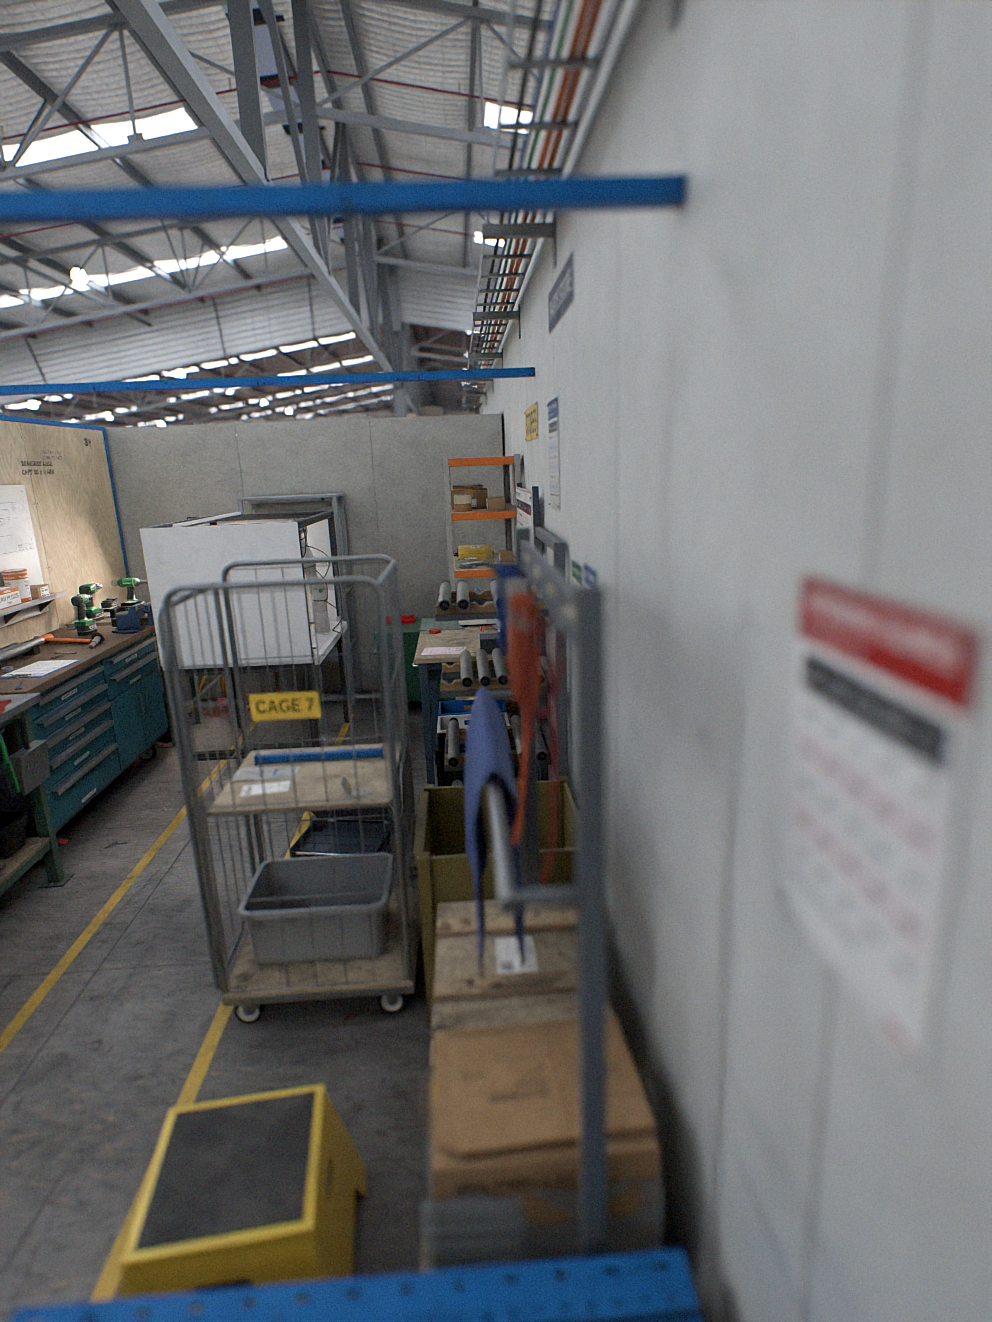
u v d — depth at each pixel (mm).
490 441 5738
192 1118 1701
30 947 2948
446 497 4286
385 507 5821
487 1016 1782
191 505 5738
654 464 1466
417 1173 1936
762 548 964
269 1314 1177
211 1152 1614
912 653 645
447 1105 1443
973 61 542
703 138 1103
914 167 616
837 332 751
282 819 3957
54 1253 1771
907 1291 712
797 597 871
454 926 2107
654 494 1478
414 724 5350
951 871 611
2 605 3975
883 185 660
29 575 4459
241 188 1156
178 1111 1724
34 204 1146
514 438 4833
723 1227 1275
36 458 4631
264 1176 1553
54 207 1148
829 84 742
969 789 587
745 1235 1165
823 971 853
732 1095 1193
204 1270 1422
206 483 5702
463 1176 1334
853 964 775
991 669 555
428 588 6001
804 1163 932
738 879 1115
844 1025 810
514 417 4748
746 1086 1126
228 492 5728
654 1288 1193
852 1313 826
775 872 976
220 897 3245
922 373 619
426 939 2368
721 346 1073
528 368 3456
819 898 844
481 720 1836
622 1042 1575
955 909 612
